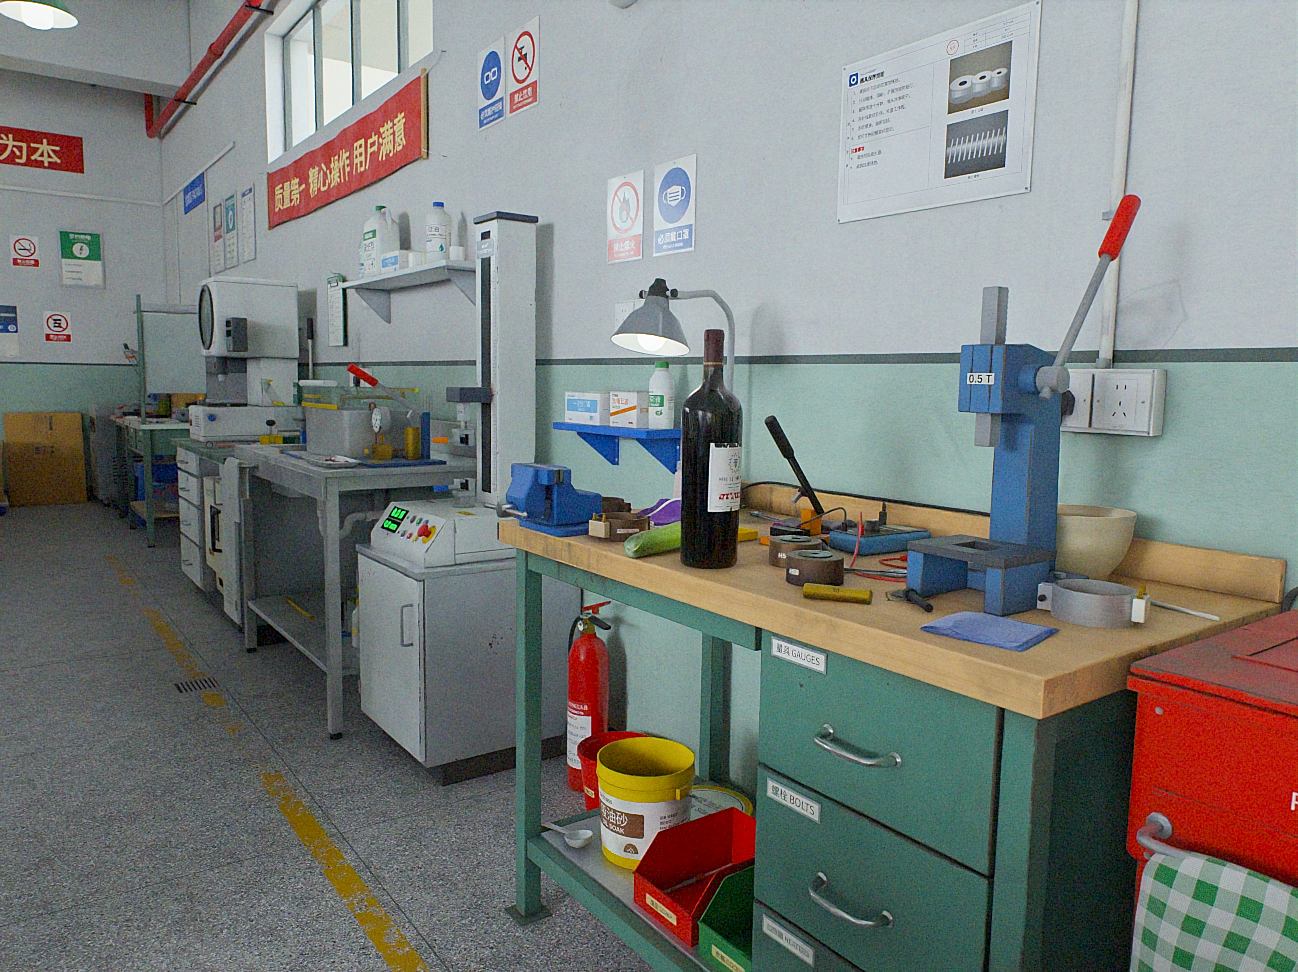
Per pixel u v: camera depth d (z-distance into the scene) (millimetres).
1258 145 1277
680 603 1464
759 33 2054
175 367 5990
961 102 1644
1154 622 1155
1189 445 1370
